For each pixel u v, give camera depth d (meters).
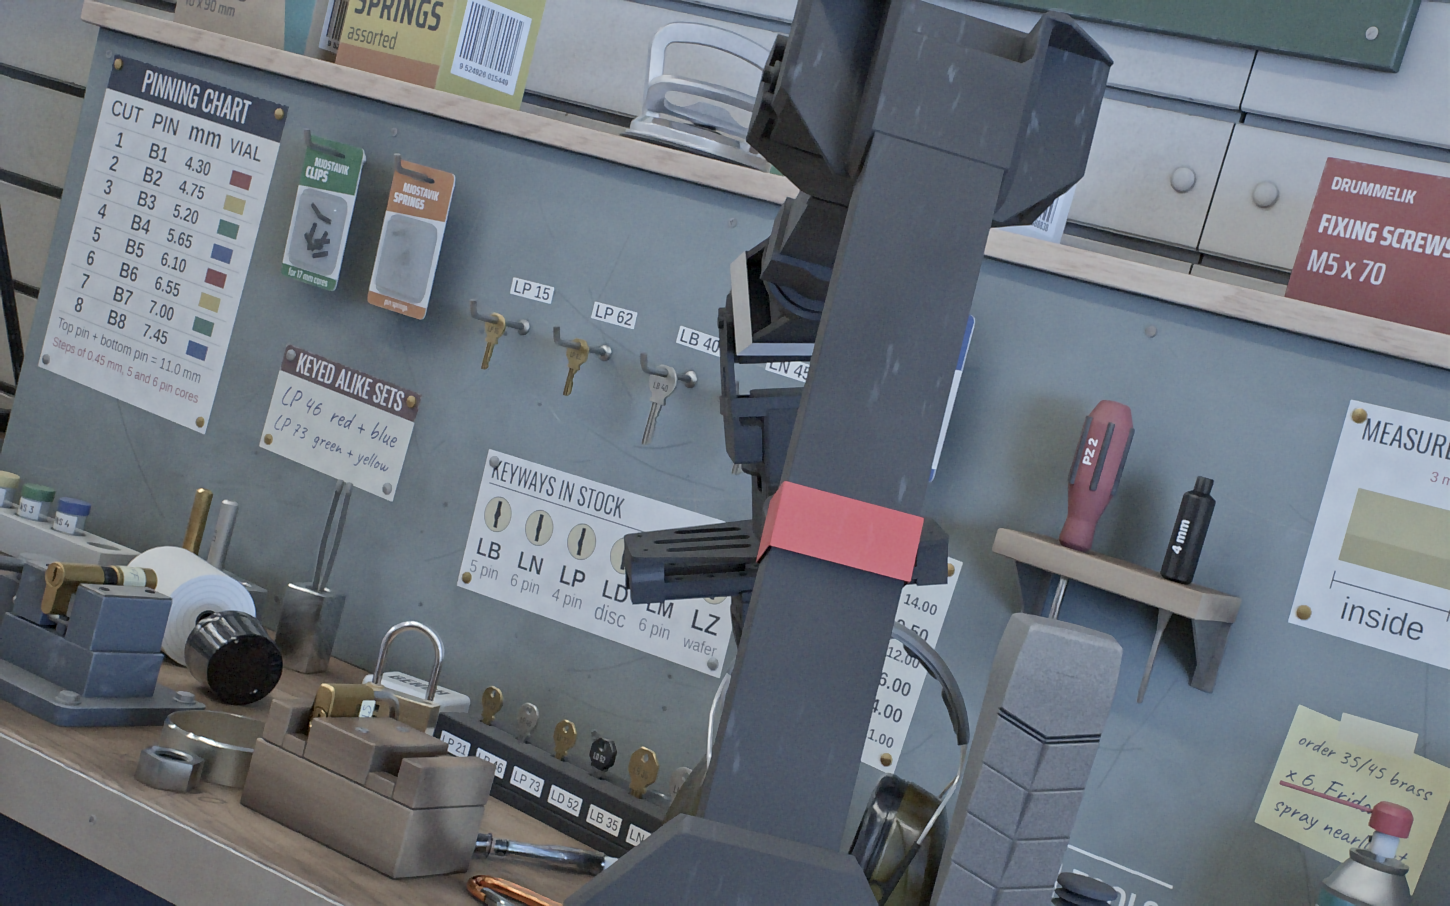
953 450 1.445
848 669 0.636
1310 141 1.531
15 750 1.281
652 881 0.617
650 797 1.395
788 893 0.623
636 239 1.592
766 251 0.914
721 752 0.628
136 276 1.862
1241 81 1.560
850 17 0.672
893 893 1.236
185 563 1.576
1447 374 1.277
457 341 1.676
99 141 1.893
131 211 1.869
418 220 1.667
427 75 1.735
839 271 0.647
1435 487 1.276
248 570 1.779
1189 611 1.287
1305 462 1.318
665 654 1.557
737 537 1.047
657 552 1.019
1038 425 1.413
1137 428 1.376
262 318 1.785
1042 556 1.339
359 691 1.272
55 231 1.918
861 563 0.636
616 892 0.616
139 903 1.510
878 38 0.667
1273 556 1.325
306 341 1.759
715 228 1.555
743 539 1.040
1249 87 1.557
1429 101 1.490
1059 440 1.404
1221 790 1.335
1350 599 1.298
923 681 1.446
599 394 1.602
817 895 0.624
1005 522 1.421
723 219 1.552
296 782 1.247
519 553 1.632
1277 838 1.315
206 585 1.553
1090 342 1.397
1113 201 1.607
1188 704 1.349
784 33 1.769
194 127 1.834
